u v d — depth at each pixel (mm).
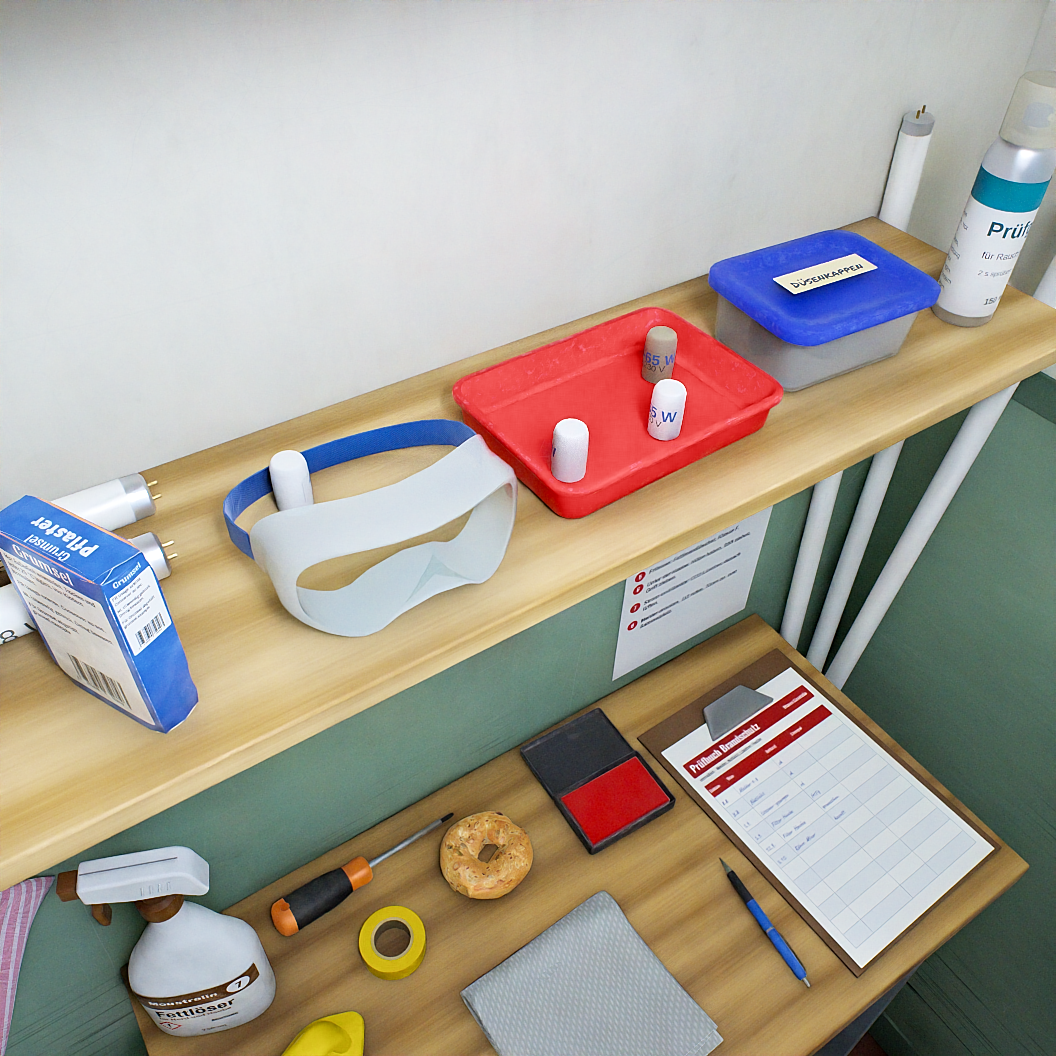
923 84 768
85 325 499
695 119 653
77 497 498
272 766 829
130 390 536
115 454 555
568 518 546
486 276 632
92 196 462
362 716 860
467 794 1014
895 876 953
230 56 459
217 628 482
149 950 737
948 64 771
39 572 384
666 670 1139
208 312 534
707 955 897
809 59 679
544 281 664
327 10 472
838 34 681
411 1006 859
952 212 908
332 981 873
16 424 510
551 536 535
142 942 747
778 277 634
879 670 1292
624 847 974
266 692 454
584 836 965
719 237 740
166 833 801
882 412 625
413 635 481
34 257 464
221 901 914
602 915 905
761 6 625
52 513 391
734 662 1150
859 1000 870
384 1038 839
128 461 563
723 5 607
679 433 596
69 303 487
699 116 653
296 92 488
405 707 891
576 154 613
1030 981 1271
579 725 1077
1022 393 947
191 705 442
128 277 497
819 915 922
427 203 572
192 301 525
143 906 693
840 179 782
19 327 481
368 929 890
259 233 523
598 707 1089
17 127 427
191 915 738
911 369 662
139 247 490
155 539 478
